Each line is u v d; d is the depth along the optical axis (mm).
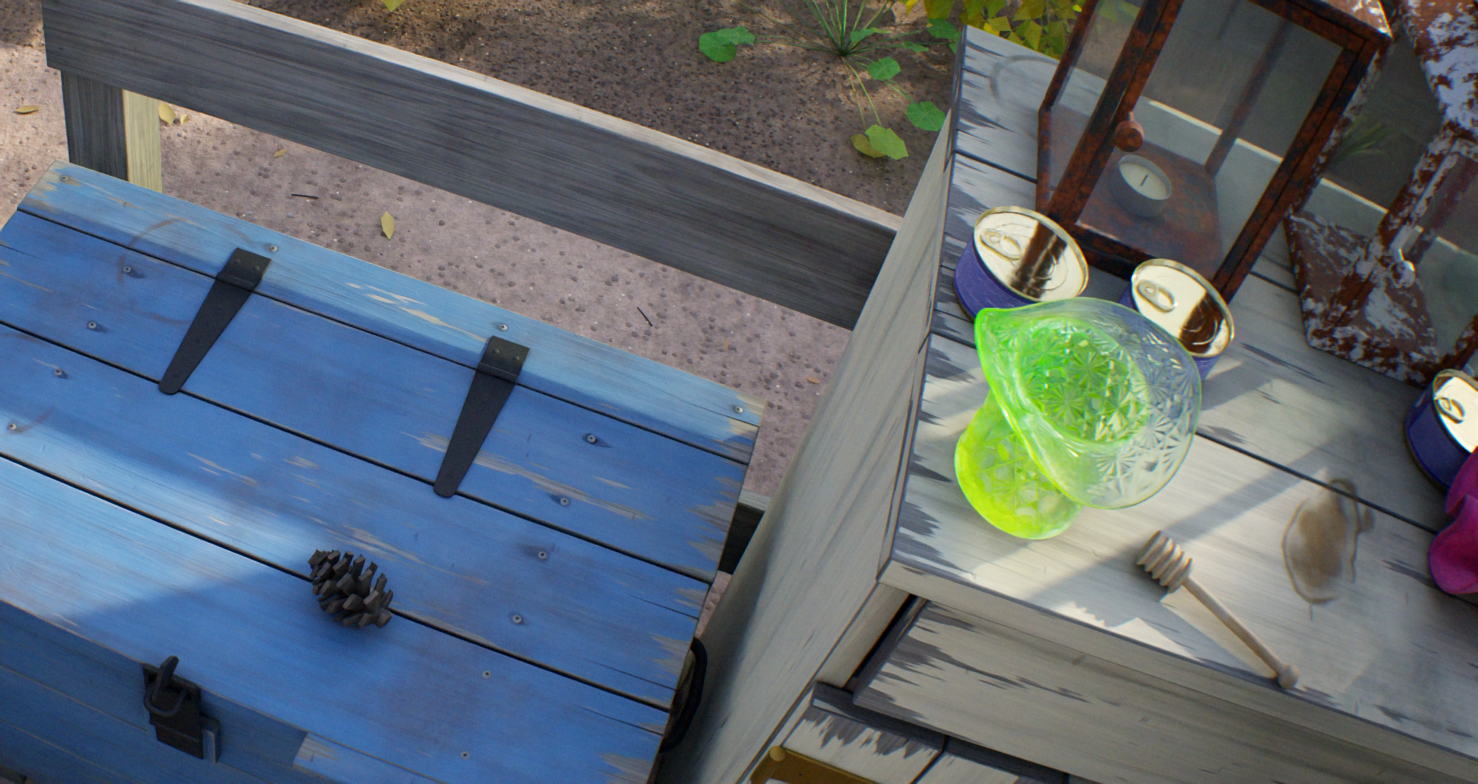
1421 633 569
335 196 1973
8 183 1958
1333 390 677
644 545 1093
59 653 1087
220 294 1231
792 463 1210
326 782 1065
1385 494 629
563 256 1926
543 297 1876
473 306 1241
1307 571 594
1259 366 685
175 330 1205
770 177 1092
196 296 1231
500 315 1236
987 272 667
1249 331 702
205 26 1198
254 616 1035
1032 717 659
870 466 801
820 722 730
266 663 1011
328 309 1229
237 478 1113
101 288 1230
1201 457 640
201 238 1275
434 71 1146
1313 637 569
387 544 1082
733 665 1099
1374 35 541
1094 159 677
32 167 1981
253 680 1001
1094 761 665
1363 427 660
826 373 1820
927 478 624
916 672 670
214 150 2021
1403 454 648
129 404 1153
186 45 1222
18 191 1949
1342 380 682
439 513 1103
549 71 2184
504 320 1233
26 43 2162
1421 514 620
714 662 1242
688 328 1856
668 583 1071
